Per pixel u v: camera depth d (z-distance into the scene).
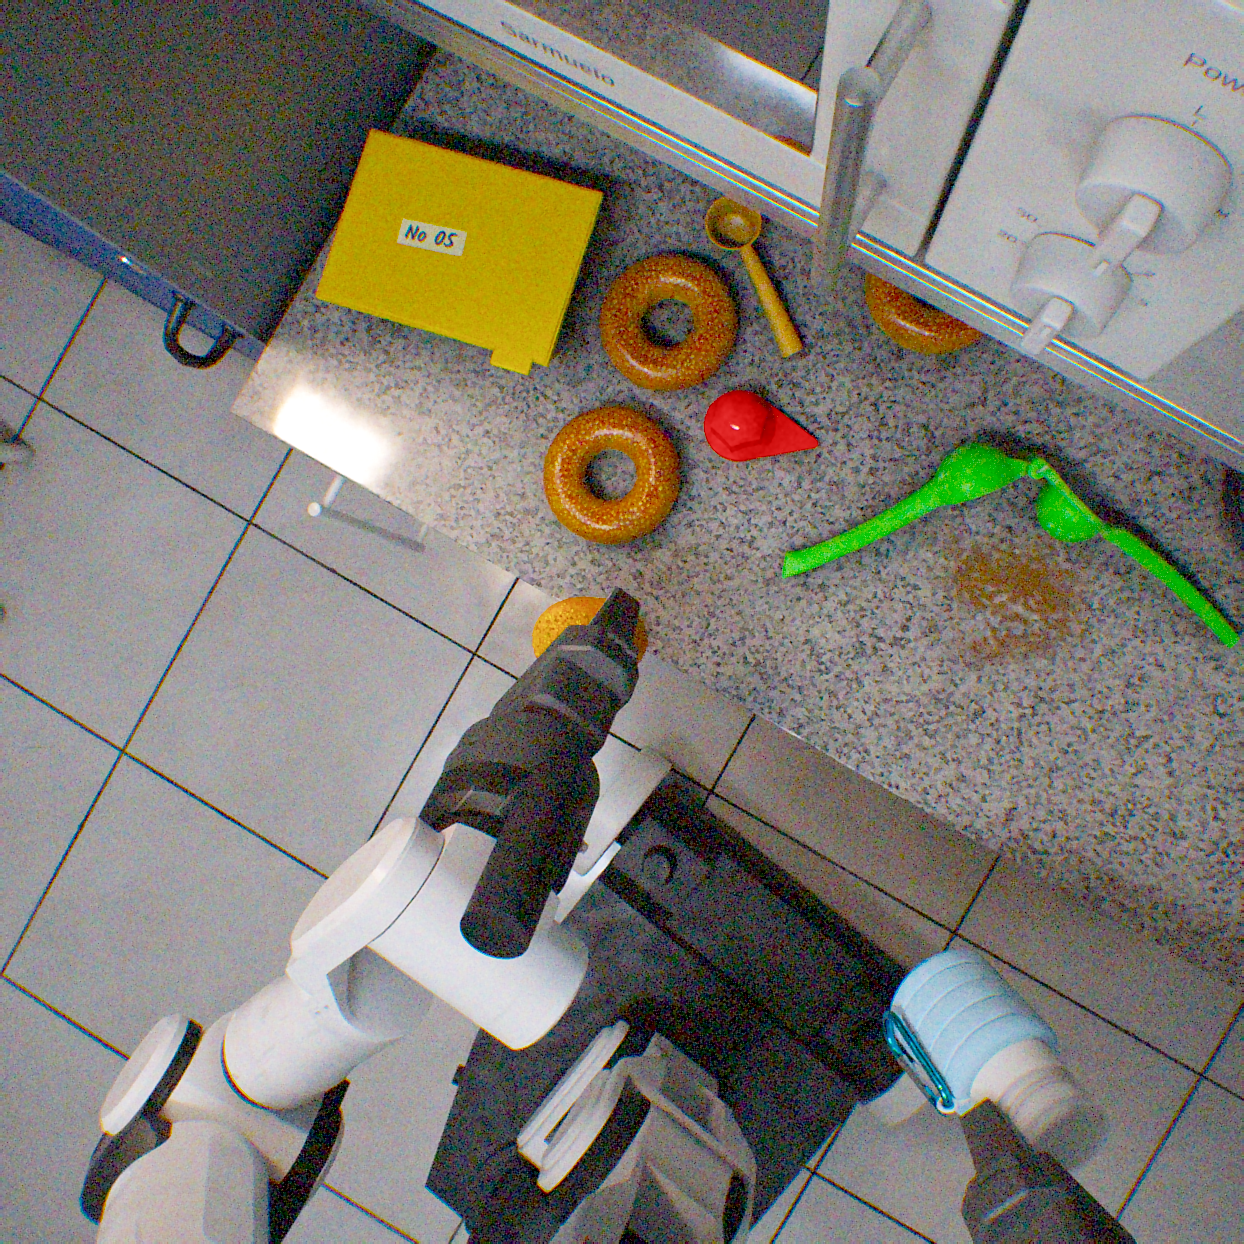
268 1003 0.707
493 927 0.574
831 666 0.931
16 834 1.925
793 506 0.938
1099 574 0.916
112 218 0.744
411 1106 1.856
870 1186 1.792
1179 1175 1.754
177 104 0.743
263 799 1.891
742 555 0.940
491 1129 1.674
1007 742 0.918
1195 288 0.426
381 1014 0.666
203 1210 0.621
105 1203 0.673
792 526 0.937
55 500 1.937
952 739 0.922
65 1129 1.903
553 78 0.576
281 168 0.885
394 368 0.969
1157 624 0.911
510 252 0.895
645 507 0.913
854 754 0.928
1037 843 0.913
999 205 0.448
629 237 0.956
